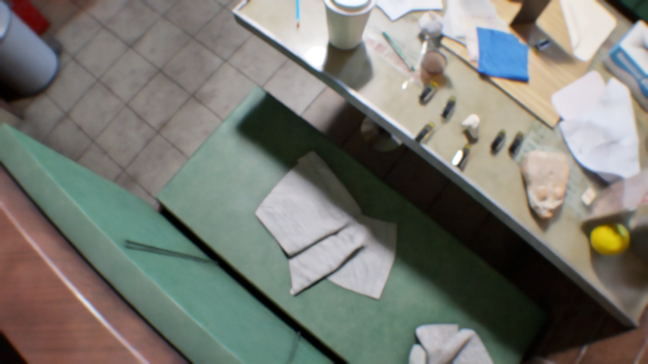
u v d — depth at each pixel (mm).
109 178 1438
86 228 416
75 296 321
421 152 705
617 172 671
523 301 918
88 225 417
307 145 997
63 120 1489
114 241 418
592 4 761
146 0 1616
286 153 992
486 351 886
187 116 1494
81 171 597
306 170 968
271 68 1540
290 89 1521
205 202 964
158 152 1461
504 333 902
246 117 1012
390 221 958
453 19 728
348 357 890
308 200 959
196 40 1568
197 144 1469
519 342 897
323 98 1514
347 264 933
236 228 951
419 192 1438
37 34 1559
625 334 638
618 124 678
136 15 1598
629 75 695
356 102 719
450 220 1417
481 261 940
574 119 679
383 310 913
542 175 644
